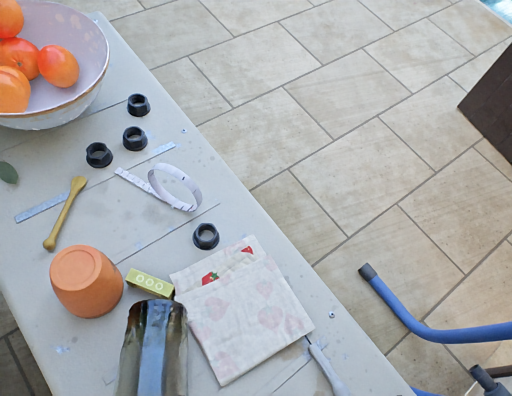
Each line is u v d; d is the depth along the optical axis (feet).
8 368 3.855
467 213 5.609
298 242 4.990
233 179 1.953
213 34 6.675
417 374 4.402
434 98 6.706
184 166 1.948
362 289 4.803
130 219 1.769
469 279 5.091
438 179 5.838
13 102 1.631
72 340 1.494
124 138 1.900
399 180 5.718
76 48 2.008
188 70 6.177
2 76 1.602
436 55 7.294
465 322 4.794
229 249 1.759
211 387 1.484
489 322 4.839
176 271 1.683
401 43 7.315
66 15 1.926
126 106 2.078
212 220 1.826
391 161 5.872
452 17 7.987
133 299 1.600
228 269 1.709
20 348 3.954
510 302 5.014
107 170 1.874
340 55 6.901
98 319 1.543
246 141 5.659
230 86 6.148
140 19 6.594
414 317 4.725
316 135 5.912
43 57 1.826
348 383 1.563
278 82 6.348
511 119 5.889
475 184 5.897
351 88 6.526
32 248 1.641
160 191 1.807
